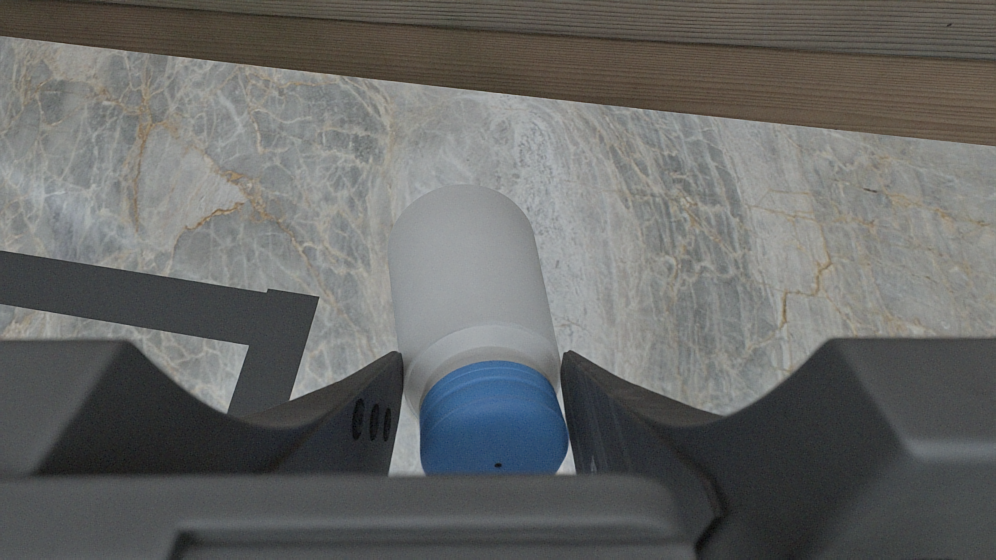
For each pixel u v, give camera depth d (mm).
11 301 381
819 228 379
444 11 543
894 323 355
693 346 354
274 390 353
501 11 535
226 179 410
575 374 133
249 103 433
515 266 173
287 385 354
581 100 651
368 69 644
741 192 391
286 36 610
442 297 157
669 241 380
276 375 357
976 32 497
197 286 380
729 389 344
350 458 101
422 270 173
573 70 606
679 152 404
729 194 391
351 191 403
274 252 388
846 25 505
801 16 502
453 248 175
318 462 83
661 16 519
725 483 60
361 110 427
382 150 414
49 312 378
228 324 370
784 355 350
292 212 398
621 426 96
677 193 393
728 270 371
